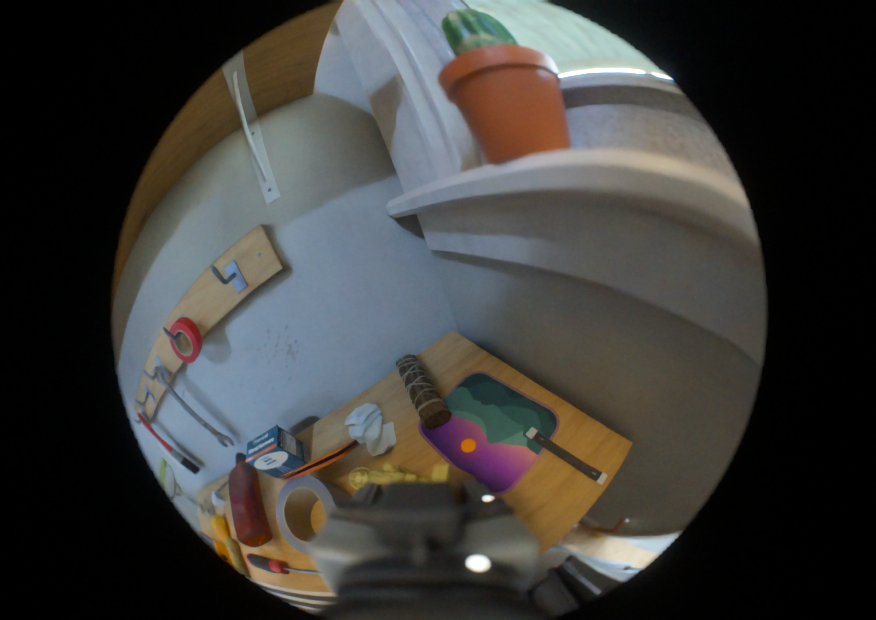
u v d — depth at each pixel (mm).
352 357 319
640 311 102
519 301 224
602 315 137
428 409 225
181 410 119
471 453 193
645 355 108
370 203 258
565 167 69
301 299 248
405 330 360
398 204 231
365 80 137
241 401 216
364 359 333
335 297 276
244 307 199
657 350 96
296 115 140
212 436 171
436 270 355
